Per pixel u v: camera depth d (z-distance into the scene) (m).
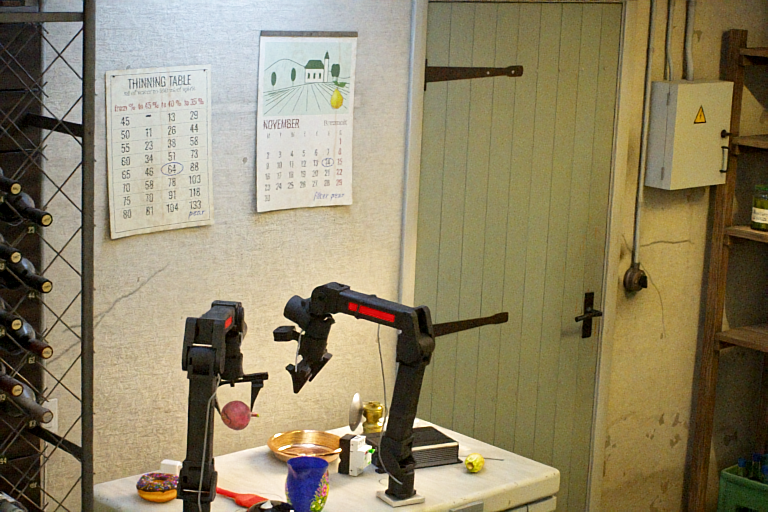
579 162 4.807
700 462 5.415
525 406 4.844
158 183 3.762
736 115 5.173
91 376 3.360
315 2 3.993
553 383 4.916
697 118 4.985
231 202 3.929
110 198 3.671
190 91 3.778
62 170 3.580
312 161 4.076
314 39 4.009
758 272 5.587
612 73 4.837
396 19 4.192
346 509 3.582
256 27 3.881
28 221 3.256
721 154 5.109
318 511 3.518
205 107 3.816
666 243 5.184
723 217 5.235
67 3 3.510
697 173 5.038
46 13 3.151
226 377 3.644
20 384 3.198
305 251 4.122
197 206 3.849
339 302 3.625
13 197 3.230
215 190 3.889
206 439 3.377
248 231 3.982
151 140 3.727
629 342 5.146
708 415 5.382
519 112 4.584
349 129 4.141
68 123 3.310
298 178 4.055
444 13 4.307
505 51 4.497
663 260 5.190
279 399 4.156
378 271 4.315
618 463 5.225
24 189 3.466
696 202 5.257
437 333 4.516
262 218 4.005
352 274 4.252
